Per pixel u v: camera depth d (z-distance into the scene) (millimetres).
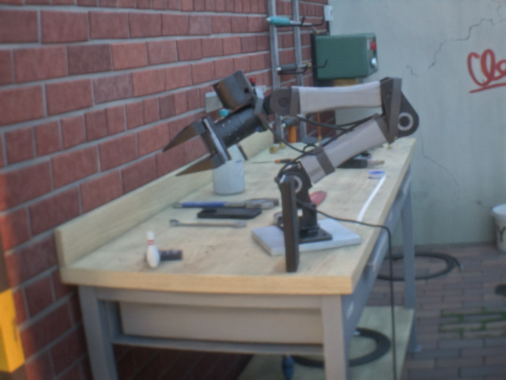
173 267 1509
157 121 2135
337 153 1660
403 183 2630
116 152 1854
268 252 1598
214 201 2088
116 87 1885
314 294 1447
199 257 1580
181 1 2374
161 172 2121
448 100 4772
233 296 1477
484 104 4731
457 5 4753
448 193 4780
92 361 1537
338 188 2242
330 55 4234
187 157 2330
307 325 1508
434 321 3454
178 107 2290
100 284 1499
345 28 4883
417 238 4820
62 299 1521
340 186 2270
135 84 1996
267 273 1447
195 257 1581
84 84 1717
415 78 4808
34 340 1380
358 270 1490
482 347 3080
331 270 1444
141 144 2005
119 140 1876
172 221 1866
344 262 1491
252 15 3174
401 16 4818
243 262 1531
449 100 4771
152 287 1477
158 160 2107
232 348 1527
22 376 1304
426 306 3672
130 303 1580
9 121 1397
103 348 1531
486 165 4734
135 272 1484
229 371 2525
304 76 4090
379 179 2335
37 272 1431
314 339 1506
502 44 4704
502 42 4704
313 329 1506
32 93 1491
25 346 1344
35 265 1428
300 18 4063
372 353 2646
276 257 1557
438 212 4793
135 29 2019
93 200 1709
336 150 1660
